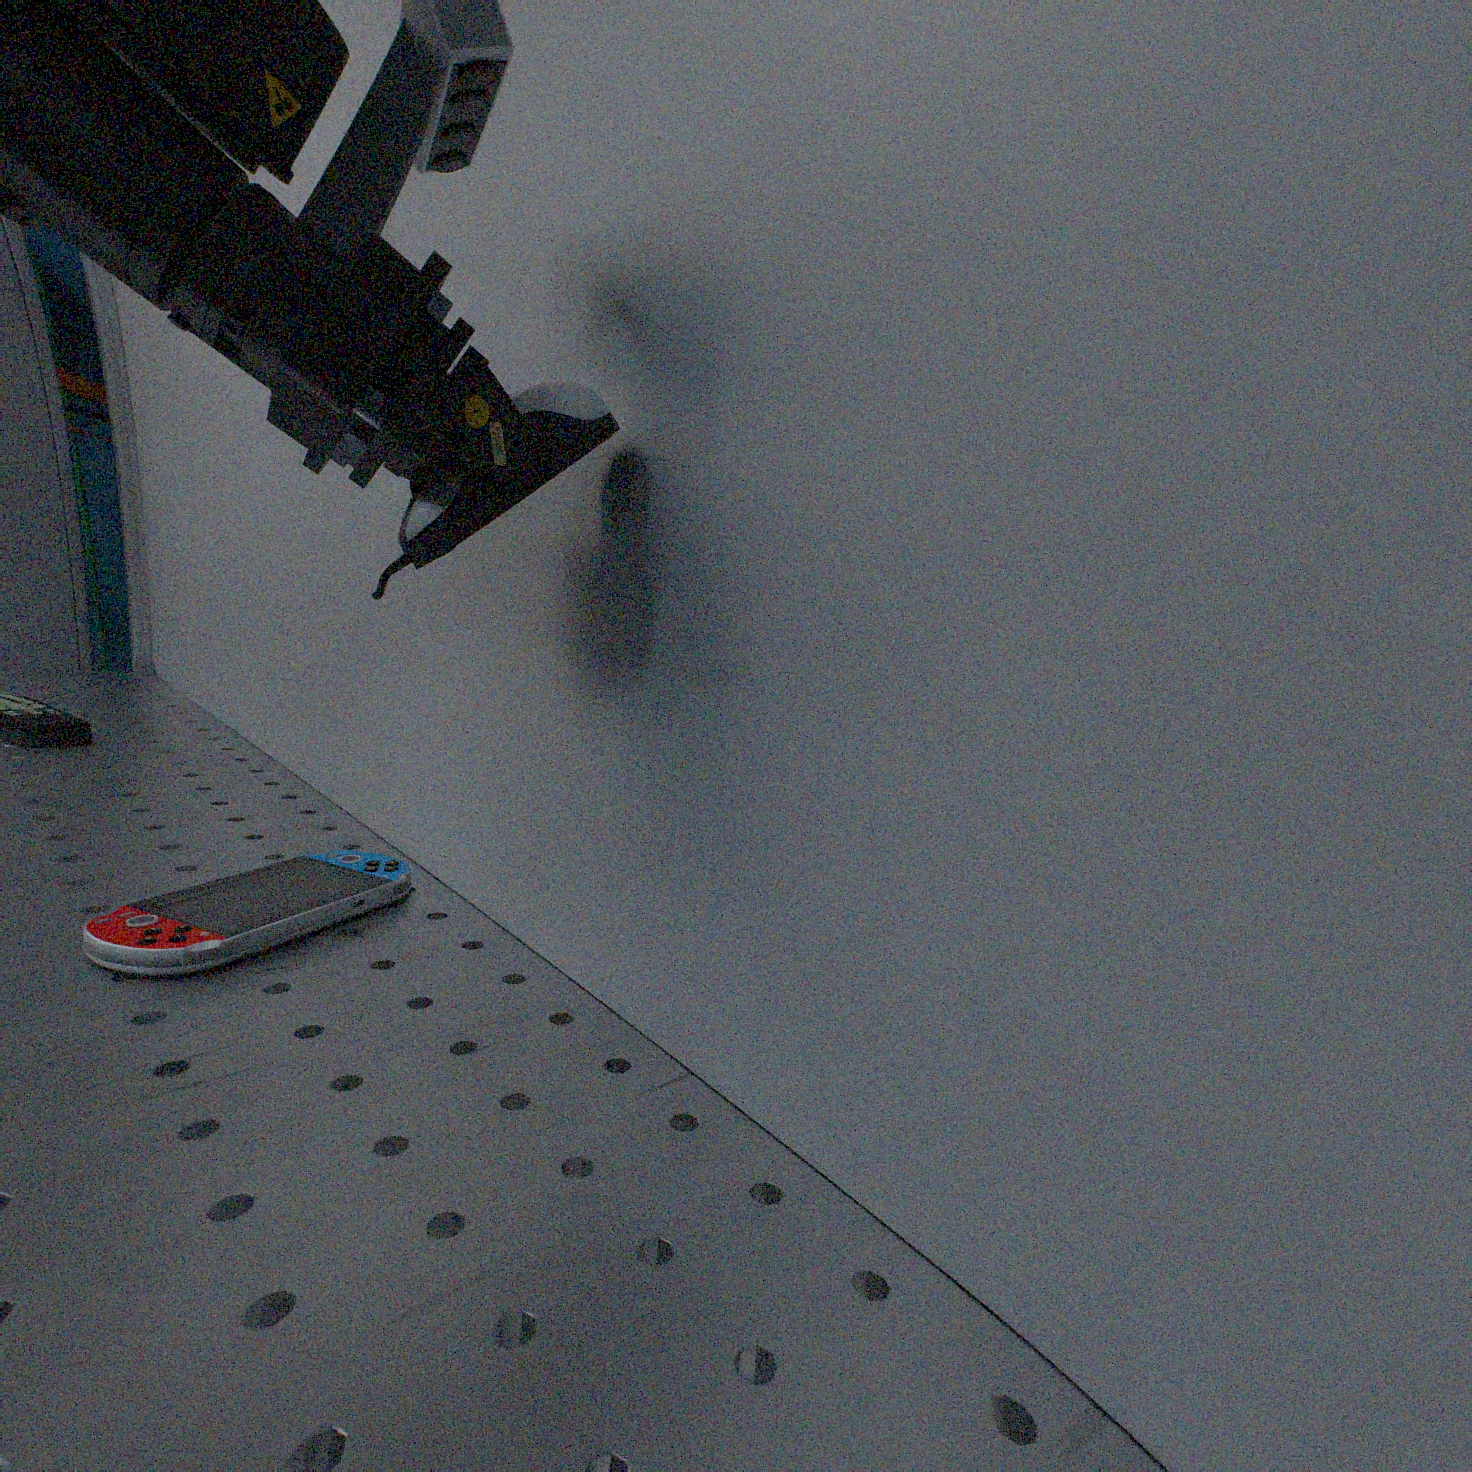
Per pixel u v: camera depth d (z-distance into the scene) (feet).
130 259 1.083
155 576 4.202
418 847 2.152
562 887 1.652
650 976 1.453
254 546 3.017
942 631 0.988
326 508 2.478
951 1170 1.026
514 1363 0.892
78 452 9.918
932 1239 1.053
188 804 2.480
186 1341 0.917
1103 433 0.846
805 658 1.148
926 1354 0.942
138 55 1.045
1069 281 0.865
